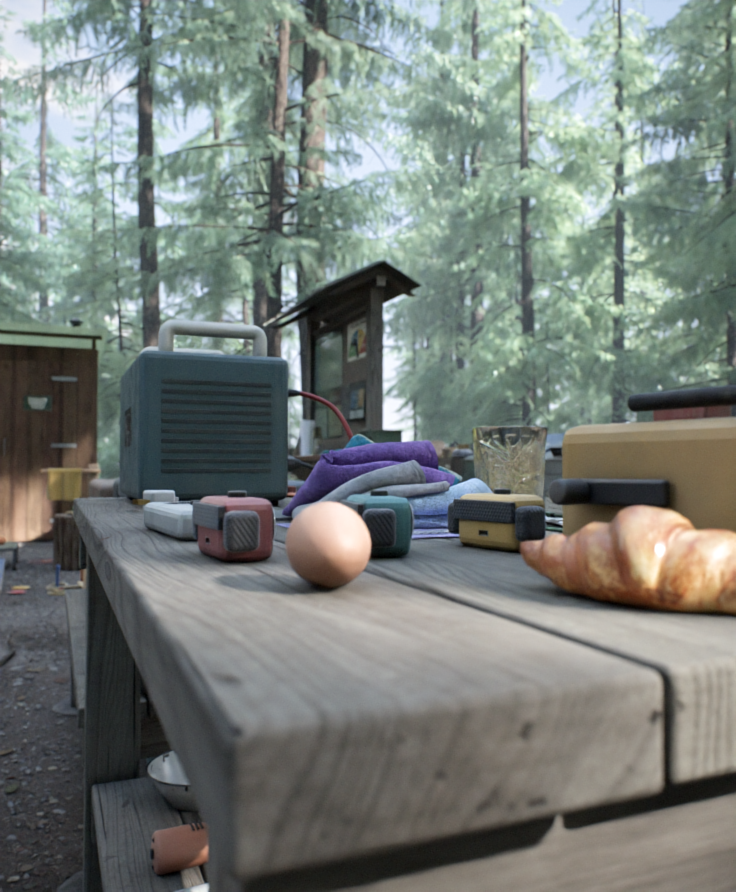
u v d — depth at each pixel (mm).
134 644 374
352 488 684
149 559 495
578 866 251
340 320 5979
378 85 12625
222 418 1092
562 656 246
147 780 1272
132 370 1147
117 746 1276
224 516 465
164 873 975
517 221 25539
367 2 15138
